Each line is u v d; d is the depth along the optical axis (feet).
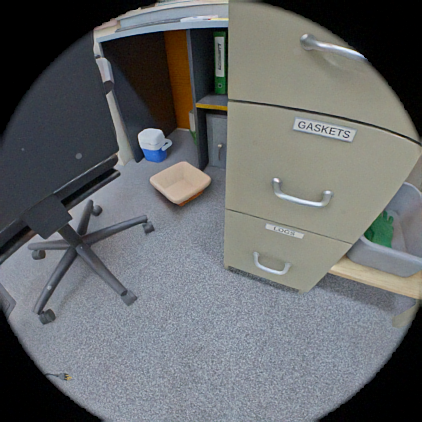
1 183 0.866
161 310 2.363
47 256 2.905
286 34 0.693
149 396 1.783
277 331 2.154
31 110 0.813
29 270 2.743
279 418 1.601
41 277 2.668
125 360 2.007
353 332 2.065
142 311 2.359
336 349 1.973
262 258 2.015
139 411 1.683
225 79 3.109
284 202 1.371
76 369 1.917
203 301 2.417
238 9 0.675
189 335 2.172
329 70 0.730
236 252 2.133
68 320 2.280
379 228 2.102
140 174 4.145
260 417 1.627
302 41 0.680
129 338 2.158
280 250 1.796
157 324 2.258
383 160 0.894
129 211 3.458
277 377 1.857
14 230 1.316
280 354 1.999
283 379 1.840
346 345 1.985
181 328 2.223
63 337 2.142
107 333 2.191
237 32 0.756
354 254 1.861
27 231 1.431
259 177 1.301
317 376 1.823
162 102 4.551
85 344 2.104
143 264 2.777
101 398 1.740
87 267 2.769
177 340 2.141
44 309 2.360
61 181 1.190
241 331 2.178
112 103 3.555
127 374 1.915
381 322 2.089
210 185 3.818
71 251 2.433
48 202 1.210
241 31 0.747
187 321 2.272
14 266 2.787
